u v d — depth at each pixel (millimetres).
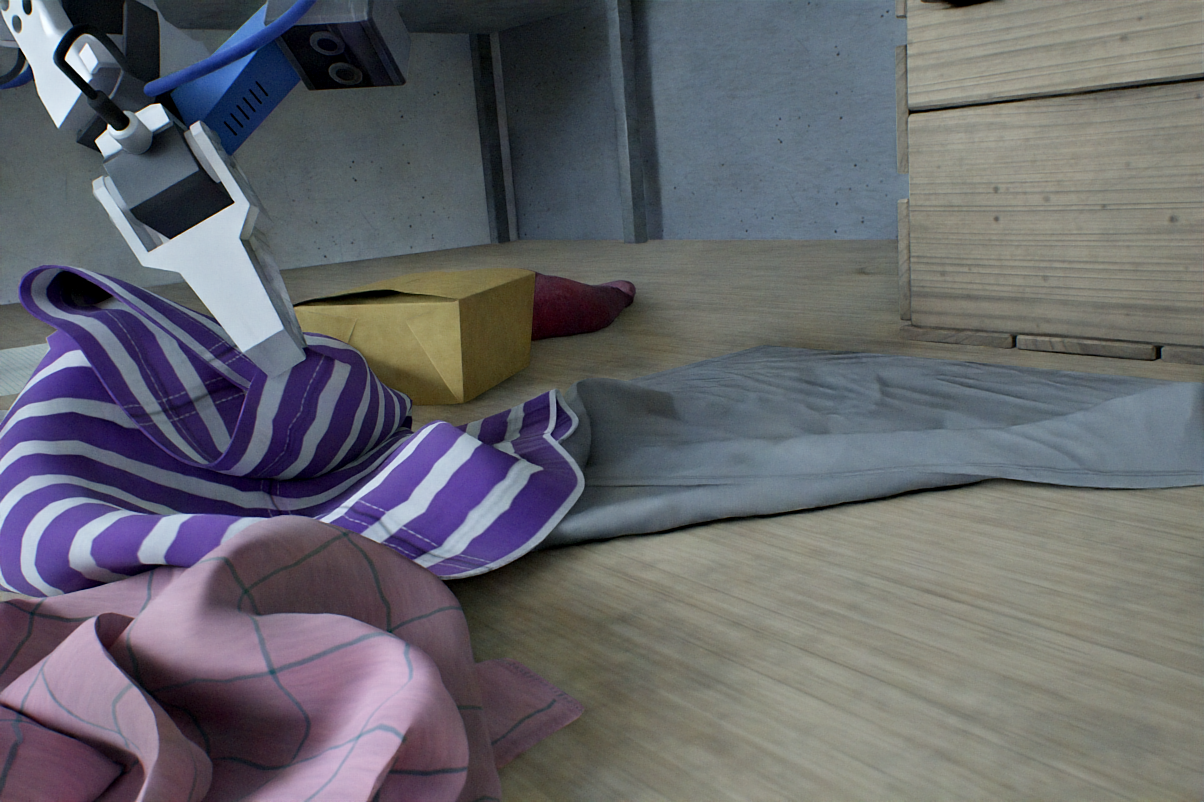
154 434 361
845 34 1434
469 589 330
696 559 339
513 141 2105
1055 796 203
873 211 1455
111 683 211
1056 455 387
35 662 292
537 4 1723
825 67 1471
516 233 2162
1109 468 379
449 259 1769
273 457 383
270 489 400
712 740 232
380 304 596
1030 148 595
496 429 494
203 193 373
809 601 300
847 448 425
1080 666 251
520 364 689
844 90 1453
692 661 270
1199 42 517
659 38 1719
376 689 225
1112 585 294
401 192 1988
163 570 313
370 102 1928
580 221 1983
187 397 386
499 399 610
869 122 1432
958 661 258
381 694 221
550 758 230
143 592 308
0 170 1580
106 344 372
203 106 386
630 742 234
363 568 254
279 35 389
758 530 360
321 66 405
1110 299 576
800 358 651
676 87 1711
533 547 339
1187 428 392
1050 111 582
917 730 229
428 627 252
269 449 381
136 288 405
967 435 414
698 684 258
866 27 1406
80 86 336
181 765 200
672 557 342
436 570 318
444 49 2007
